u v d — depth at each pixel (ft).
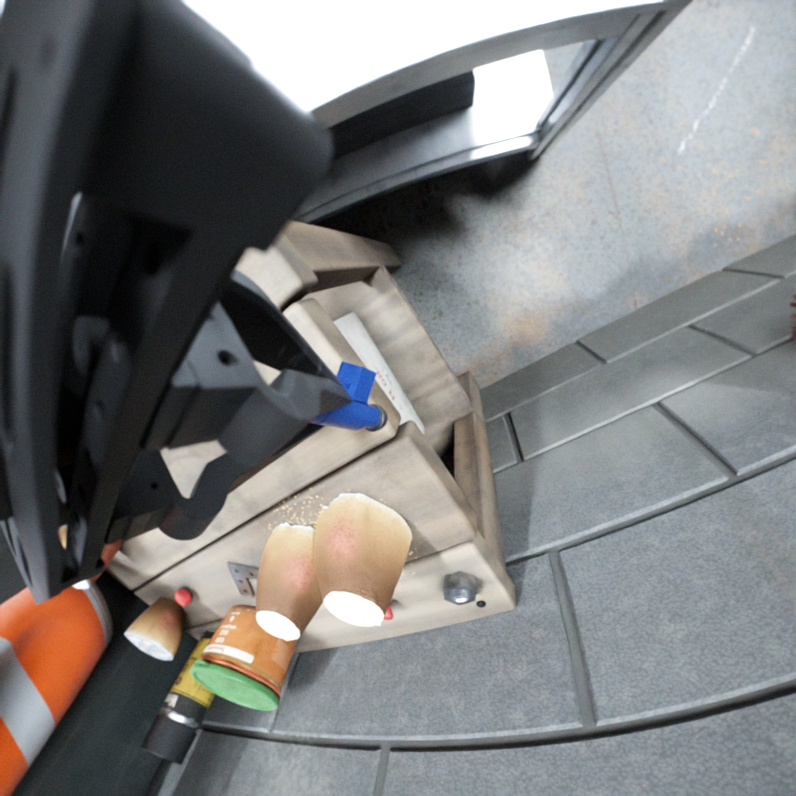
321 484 0.894
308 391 0.247
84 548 0.251
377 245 1.816
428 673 1.117
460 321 2.530
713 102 1.220
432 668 1.124
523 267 2.195
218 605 1.444
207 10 0.508
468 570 0.994
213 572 1.270
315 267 0.855
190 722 1.295
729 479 0.909
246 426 0.217
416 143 1.497
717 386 1.180
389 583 0.783
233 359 0.196
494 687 0.938
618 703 0.697
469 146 1.465
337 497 0.904
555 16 0.456
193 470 0.940
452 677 1.050
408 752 0.925
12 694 0.892
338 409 0.443
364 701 1.175
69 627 1.134
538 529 1.311
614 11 0.422
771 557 0.664
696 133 1.369
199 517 0.301
